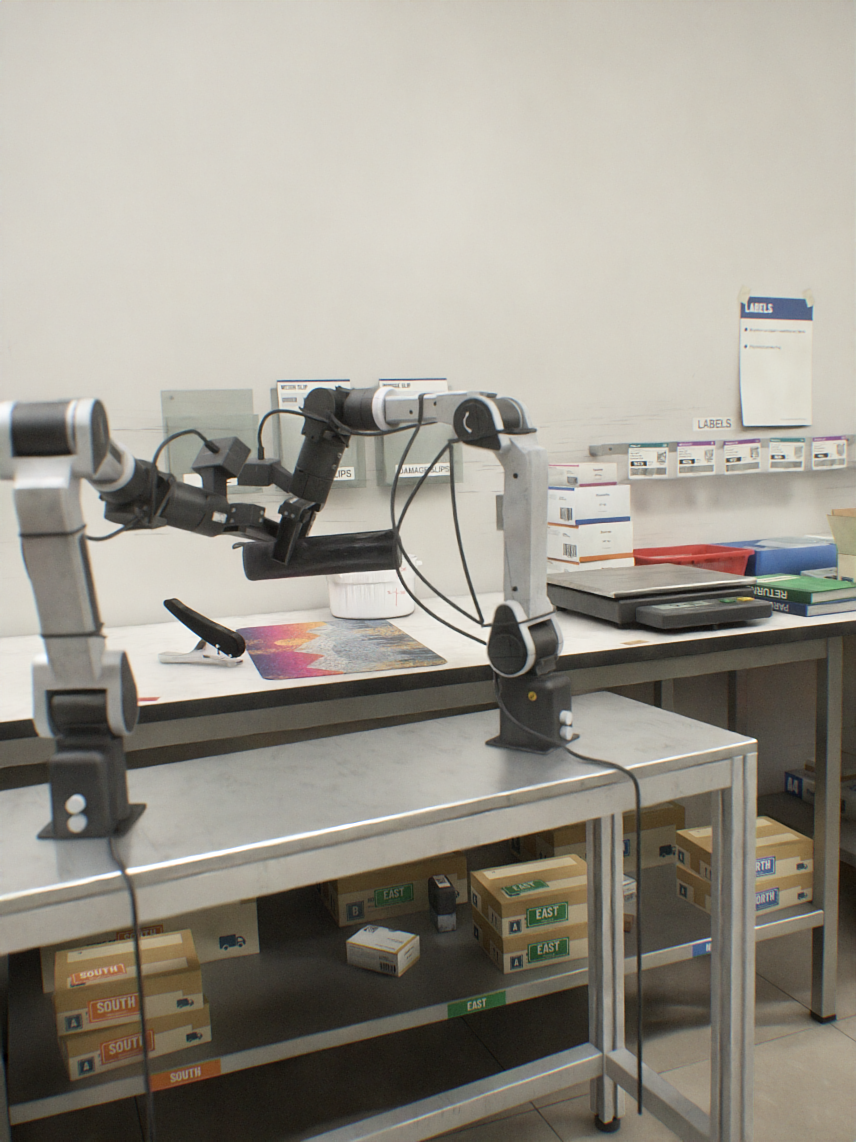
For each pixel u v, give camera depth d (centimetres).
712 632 173.1
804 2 240.7
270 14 197.7
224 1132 166.6
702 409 242.1
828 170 248.0
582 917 173.5
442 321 216.7
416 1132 147.1
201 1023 152.5
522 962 170.6
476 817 113.8
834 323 253.3
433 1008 161.0
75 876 96.1
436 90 211.1
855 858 212.2
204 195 196.9
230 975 172.4
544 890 172.7
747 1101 136.8
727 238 239.7
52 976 168.7
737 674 238.5
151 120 192.0
